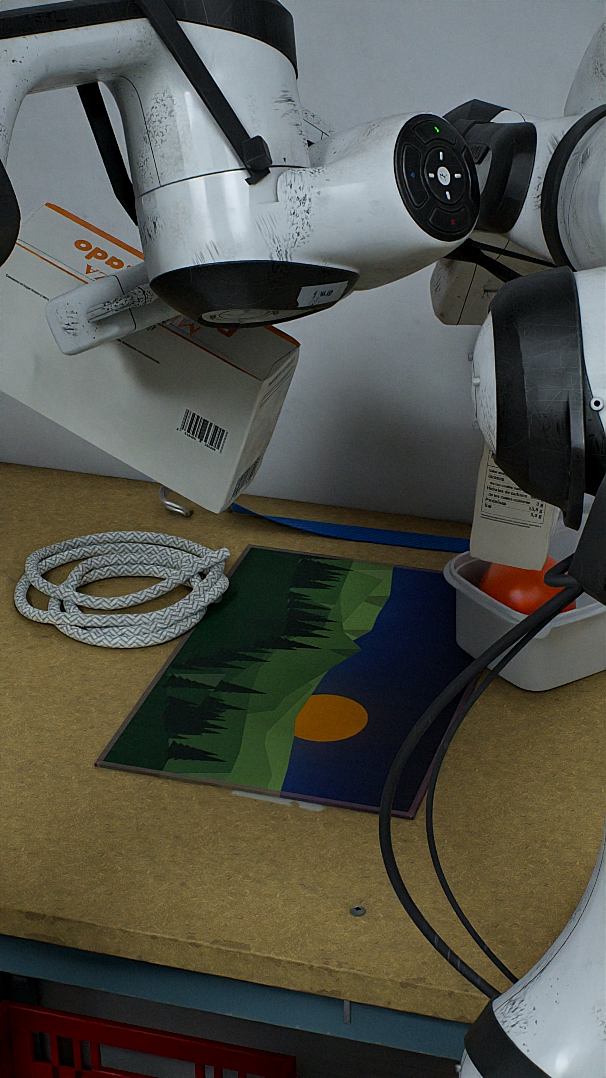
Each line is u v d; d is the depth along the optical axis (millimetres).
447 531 1978
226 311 1225
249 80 1196
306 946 1474
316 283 1221
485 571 1782
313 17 1832
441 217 1216
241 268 1191
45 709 1729
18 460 2106
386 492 2007
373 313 1933
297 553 1939
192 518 2003
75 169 1955
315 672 1768
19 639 1821
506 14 1784
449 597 1870
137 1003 2364
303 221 1198
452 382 1940
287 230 1195
